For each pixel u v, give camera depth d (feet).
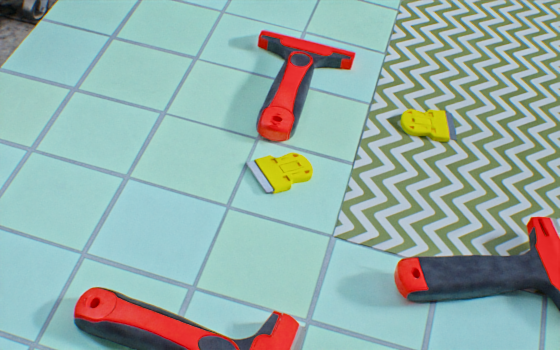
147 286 2.116
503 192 2.519
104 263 2.150
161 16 2.952
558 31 3.215
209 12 3.004
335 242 2.300
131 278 2.128
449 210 2.437
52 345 1.956
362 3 3.171
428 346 2.090
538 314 2.203
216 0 3.064
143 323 1.956
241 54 2.849
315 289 2.177
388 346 2.076
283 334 2.013
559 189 2.561
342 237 2.312
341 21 3.065
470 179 2.542
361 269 2.243
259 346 1.977
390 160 2.558
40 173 2.345
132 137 2.496
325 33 2.998
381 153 2.575
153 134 2.516
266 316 2.097
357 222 2.359
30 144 2.422
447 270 2.186
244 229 2.293
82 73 2.678
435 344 2.096
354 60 2.904
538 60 3.050
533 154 2.664
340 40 2.978
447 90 2.844
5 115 2.496
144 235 2.234
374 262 2.266
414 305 2.178
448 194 2.484
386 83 2.828
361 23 3.073
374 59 2.923
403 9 3.172
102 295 2.013
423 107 2.762
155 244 2.217
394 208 2.415
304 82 2.683
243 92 2.706
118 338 1.950
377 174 2.507
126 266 2.153
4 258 2.118
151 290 2.109
